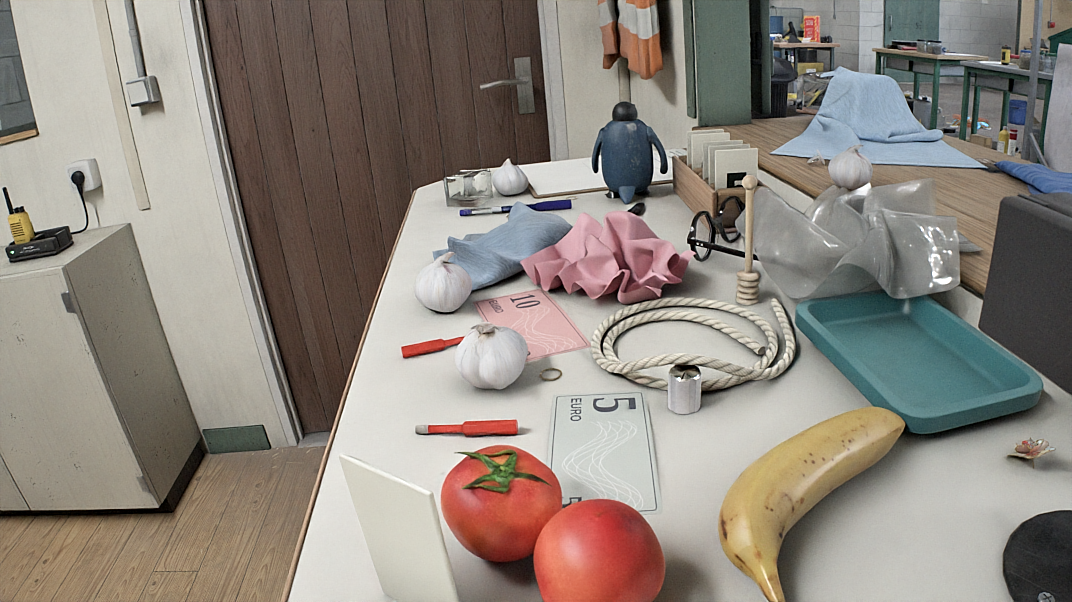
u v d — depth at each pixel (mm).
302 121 1622
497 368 423
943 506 289
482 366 426
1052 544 243
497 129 1683
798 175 751
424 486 354
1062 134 2957
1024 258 172
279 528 1591
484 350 427
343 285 1816
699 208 740
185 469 1778
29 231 1392
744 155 681
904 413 334
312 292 1815
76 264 1346
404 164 1696
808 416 378
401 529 243
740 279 527
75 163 1491
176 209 1619
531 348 494
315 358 1899
